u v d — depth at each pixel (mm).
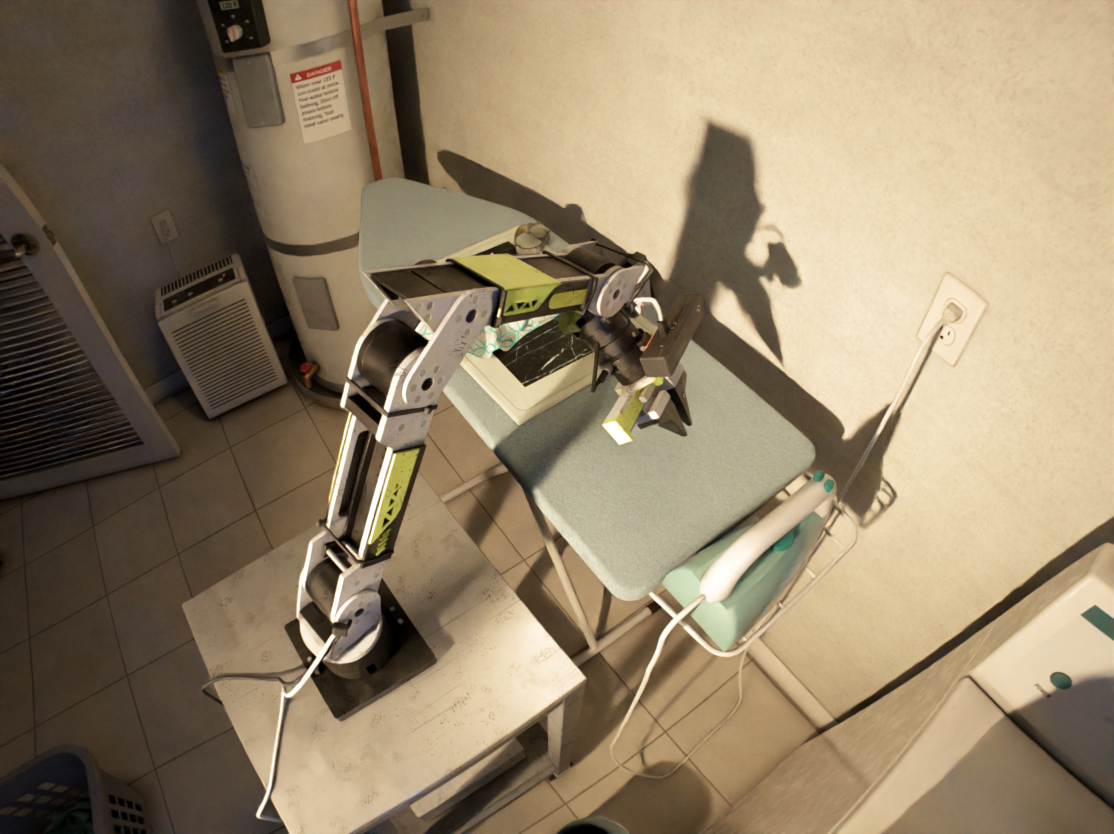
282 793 572
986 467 711
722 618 638
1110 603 462
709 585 633
